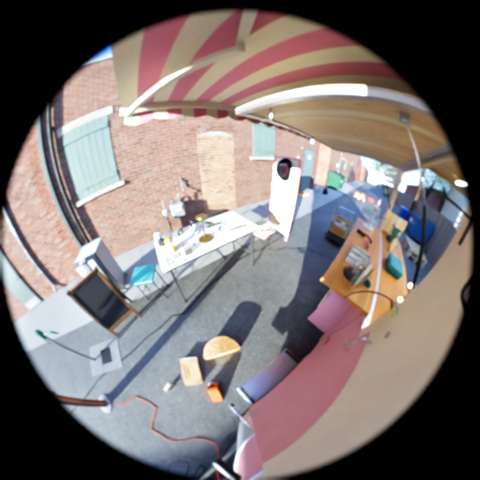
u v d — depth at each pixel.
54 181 0.682
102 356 0.754
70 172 0.881
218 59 0.152
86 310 0.733
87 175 1.168
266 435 0.151
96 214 1.613
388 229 1.110
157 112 0.495
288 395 0.386
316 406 0.183
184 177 2.482
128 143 1.412
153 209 2.413
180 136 1.927
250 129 2.642
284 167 1.806
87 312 0.739
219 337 1.129
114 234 2.049
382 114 0.128
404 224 0.865
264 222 1.961
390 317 0.236
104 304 0.935
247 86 0.414
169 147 1.938
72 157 0.781
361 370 0.179
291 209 2.151
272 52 0.132
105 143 1.118
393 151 0.356
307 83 0.291
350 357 0.291
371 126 0.251
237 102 0.651
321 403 0.182
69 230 1.228
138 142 1.521
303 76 0.243
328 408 0.139
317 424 0.102
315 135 0.800
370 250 0.822
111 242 2.062
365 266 0.669
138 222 2.320
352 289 0.573
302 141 3.917
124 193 1.849
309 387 0.333
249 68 0.247
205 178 2.786
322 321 0.942
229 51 0.118
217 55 0.132
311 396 0.258
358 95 0.112
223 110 0.724
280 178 2.077
